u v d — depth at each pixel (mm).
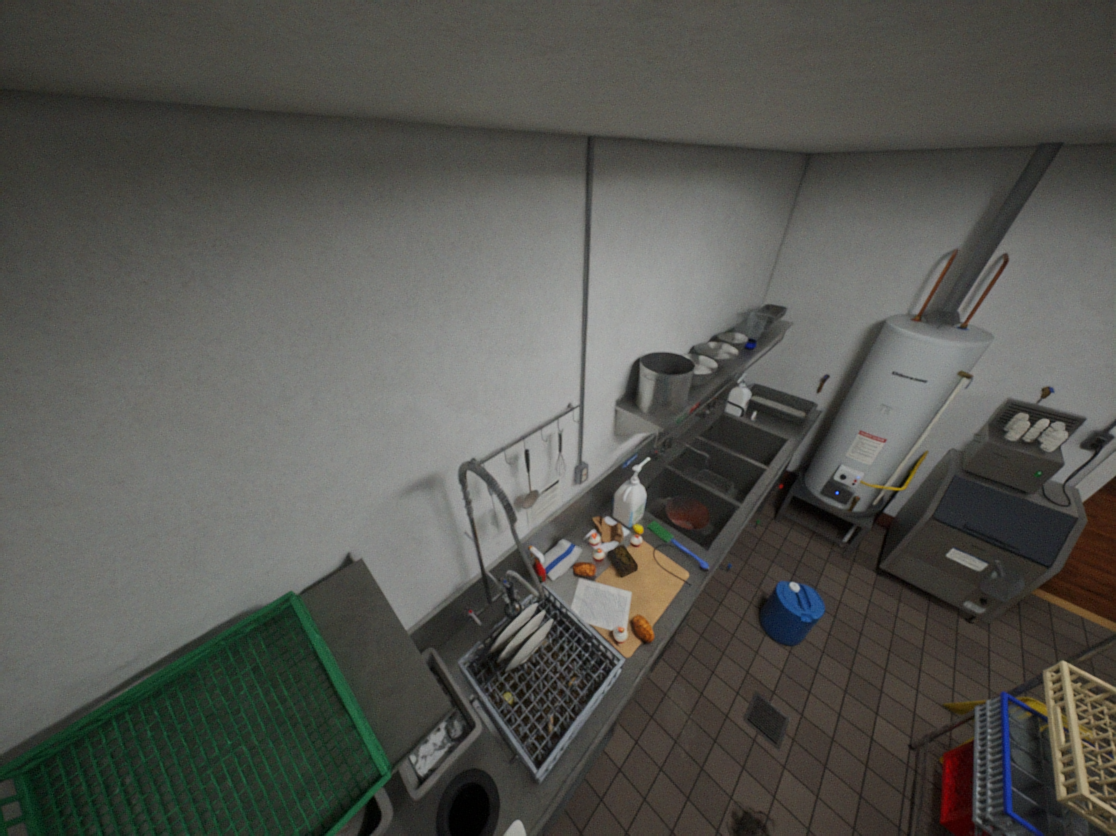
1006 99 603
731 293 2577
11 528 616
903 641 2474
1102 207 1890
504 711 1420
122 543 727
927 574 2589
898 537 2728
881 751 2009
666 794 1877
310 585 1072
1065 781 1143
